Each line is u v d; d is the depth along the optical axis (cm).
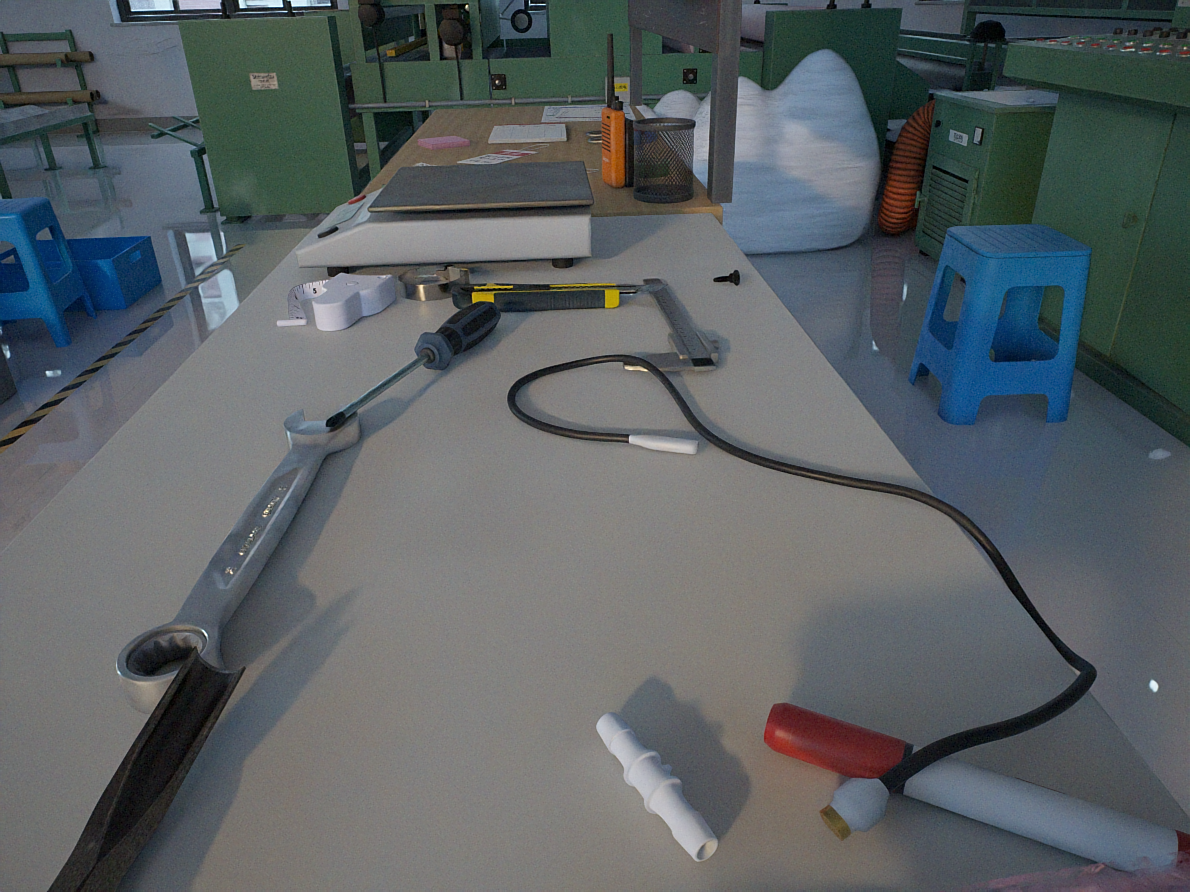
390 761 31.6
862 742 29.6
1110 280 245.1
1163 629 155.9
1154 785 29.8
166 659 36.2
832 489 48.0
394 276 86.7
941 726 32.5
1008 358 257.1
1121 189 238.5
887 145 539.2
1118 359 242.8
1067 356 222.5
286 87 429.9
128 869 27.3
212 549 44.1
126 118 803.2
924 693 34.0
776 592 39.9
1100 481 202.6
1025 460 212.3
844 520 45.2
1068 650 38.6
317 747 32.3
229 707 34.2
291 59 424.1
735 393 59.7
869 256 375.8
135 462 52.7
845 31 432.2
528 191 87.2
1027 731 32.1
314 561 43.0
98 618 39.3
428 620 38.7
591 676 35.3
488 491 48.7
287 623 38.7
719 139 109.2
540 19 784.4
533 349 68.0
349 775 31.1
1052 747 31.4
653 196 113.4
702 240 96.4
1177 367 217.4
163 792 29.0
